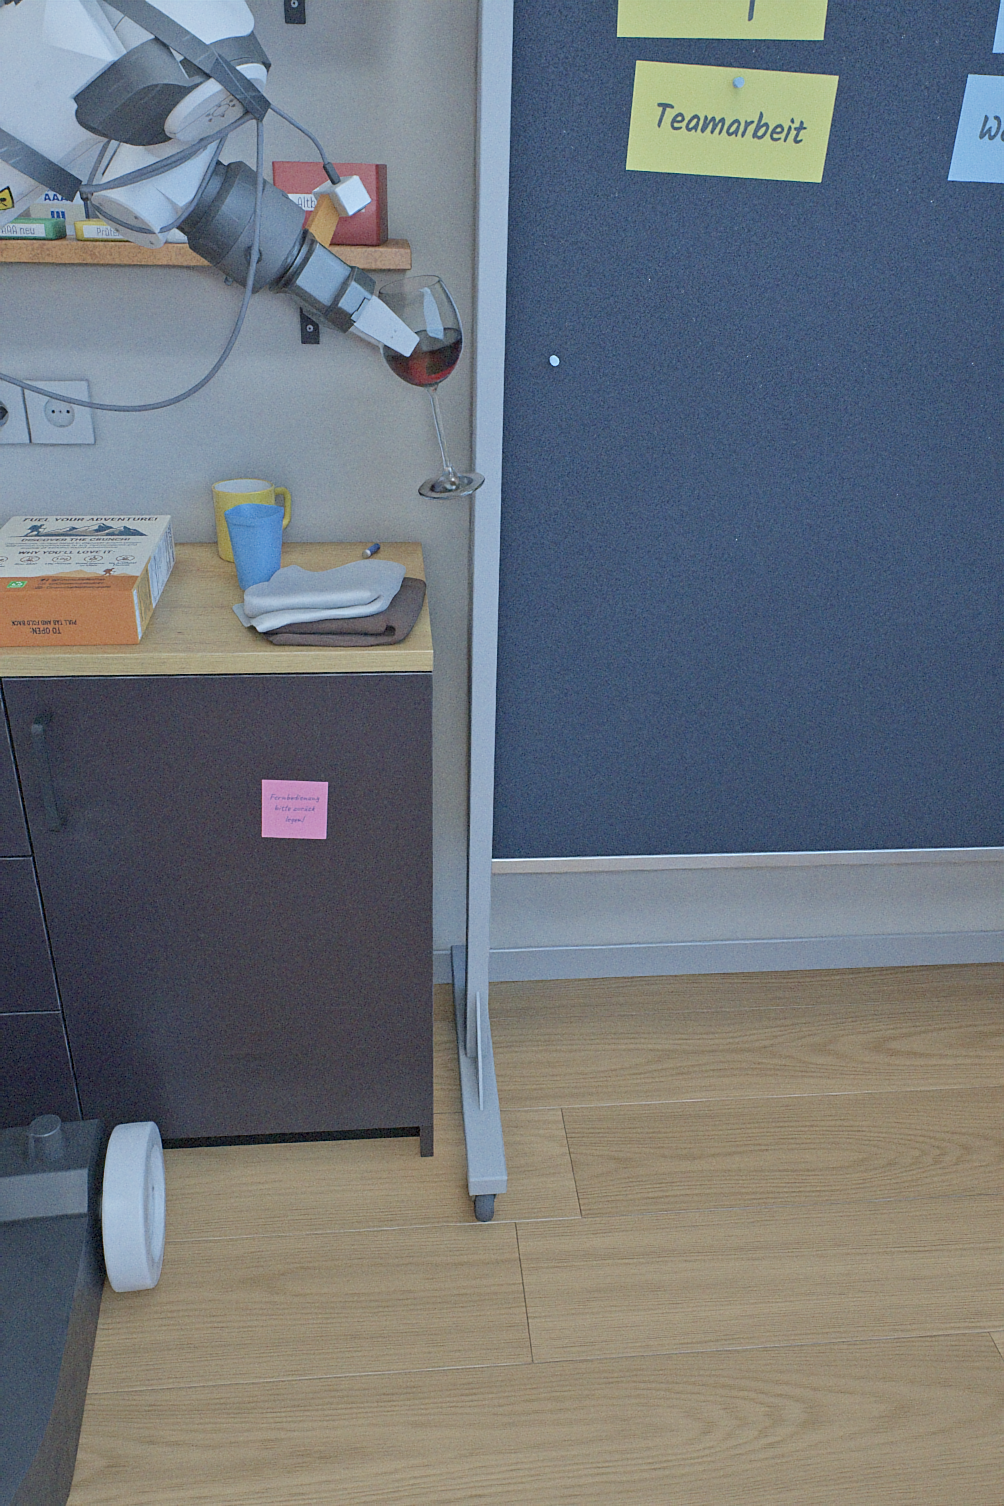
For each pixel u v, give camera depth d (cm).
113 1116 155.6
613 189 117.8
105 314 148.7
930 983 206.0
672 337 124.9
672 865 156.0
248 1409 132.8
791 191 119.3
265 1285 147.5
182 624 134.4
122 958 144.1
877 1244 155.4
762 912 202.2
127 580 128.5
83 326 149.1
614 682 143.2
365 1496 124.5
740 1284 149.3
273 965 146.7
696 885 198.3
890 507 135.8
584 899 197.5
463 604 171.2
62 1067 151.0
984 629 144.2
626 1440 130.6
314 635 129.7
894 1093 181.1
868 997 202.1
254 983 147.7
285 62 137.9
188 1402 133.4
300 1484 125.4
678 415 128.8
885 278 124.0
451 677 176.4
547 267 120.7
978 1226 158.5
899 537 137.6
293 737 132.3
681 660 142.6
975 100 116.8
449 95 141.0
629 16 111.0
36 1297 126.0
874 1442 131.1
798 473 133.0
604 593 137.7
